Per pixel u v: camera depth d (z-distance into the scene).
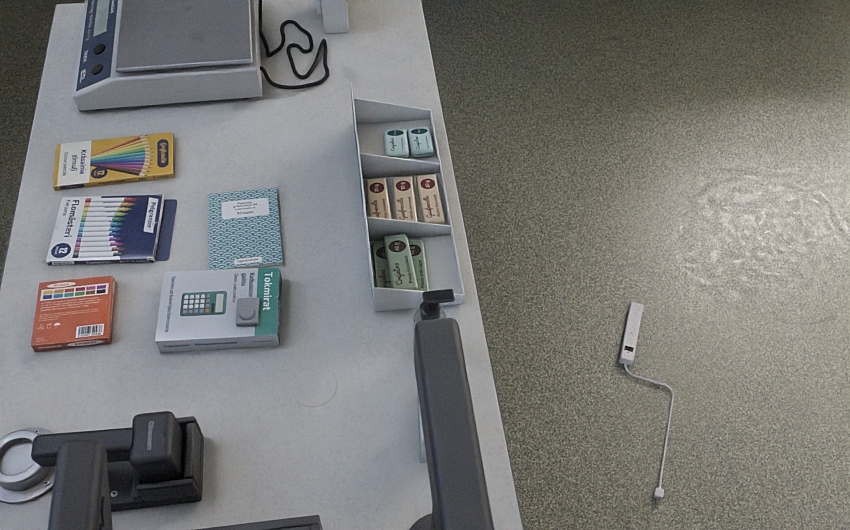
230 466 1.061
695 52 2.917
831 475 2.036
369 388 1.129
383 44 1.531
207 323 1.146
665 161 2.619
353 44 1.529
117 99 1.391
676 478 2.022
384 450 1.078
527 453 2.048
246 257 1.239
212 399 1.114
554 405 2.125
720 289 2.344
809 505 1.992
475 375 1.144
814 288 2.354
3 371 1.130
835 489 2.016
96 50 1.413
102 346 1.156
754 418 2.119
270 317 1.154
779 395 2.158
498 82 2.807
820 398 2.156
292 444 1.080
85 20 1.481
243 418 1.099
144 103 1.406
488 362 1.156
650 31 2.976
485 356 1.162
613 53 2.904
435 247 1.266
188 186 1.325
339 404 1.114
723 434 2.091
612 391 2.152
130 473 1.030
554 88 2.797
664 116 2.733
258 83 1.407
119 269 1.230
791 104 2.779
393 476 1.059
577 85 2.808
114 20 1.447
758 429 2.102
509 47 2.909
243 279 1.189
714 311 2.301
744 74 2.858
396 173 1.341
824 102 2.789
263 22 1.557
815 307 2.317
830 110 2.767
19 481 1.013
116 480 1.025
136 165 1.333
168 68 1.361
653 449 2.063
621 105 2.757
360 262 1.249
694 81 2.832
